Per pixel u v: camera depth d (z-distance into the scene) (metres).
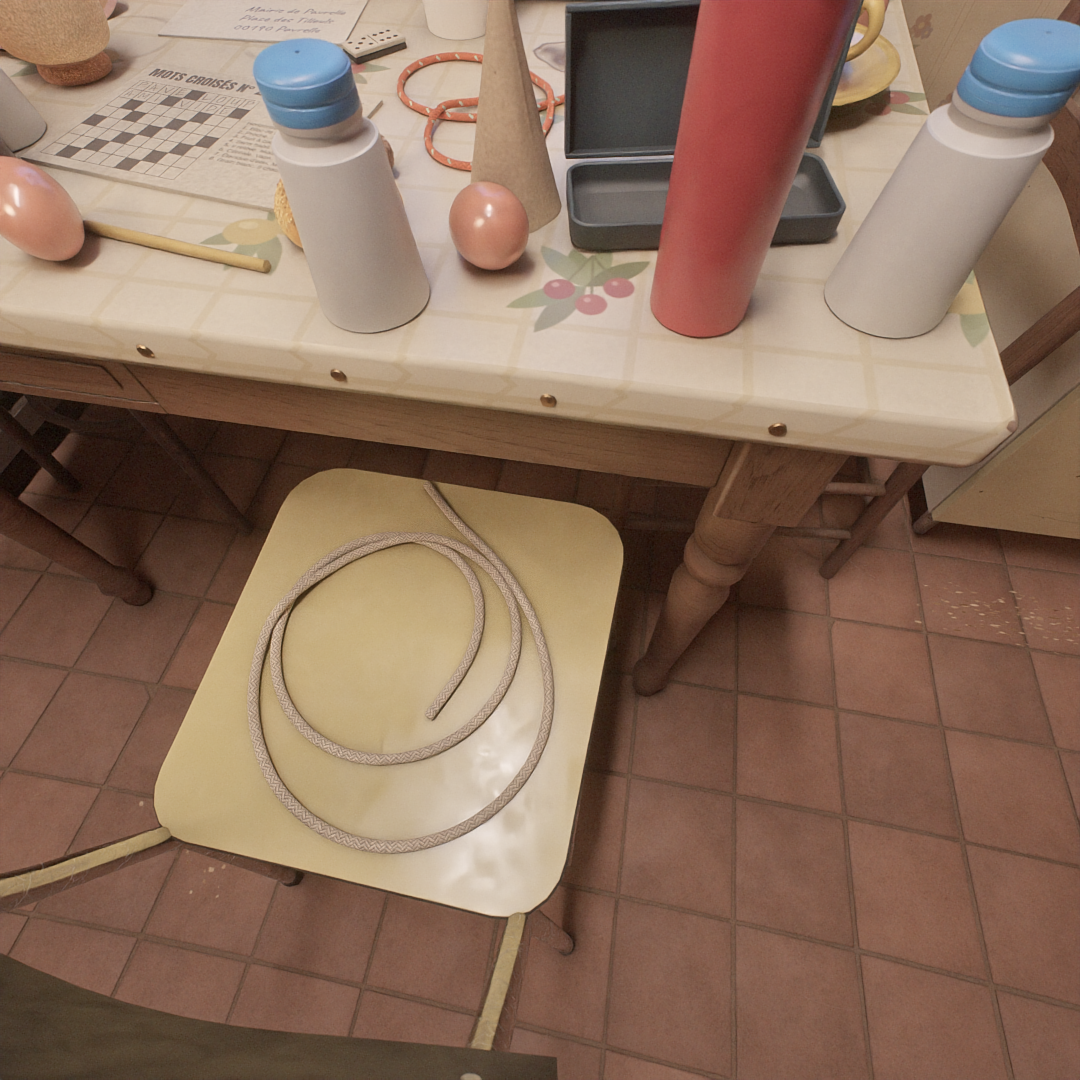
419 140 0.402
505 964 0.334
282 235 0.349
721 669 0.963
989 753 0.887
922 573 1.043
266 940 0.788
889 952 0.766
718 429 0.294
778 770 0.881
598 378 0.283
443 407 0.404
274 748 0.478
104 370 0.437
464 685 0.502
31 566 1.093
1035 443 0.782
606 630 0.524
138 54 0.472
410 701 0.496
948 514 0.946
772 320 0.301
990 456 0.845
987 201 0.237
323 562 0.557
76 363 0.436
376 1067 0.217
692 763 0.889
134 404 0.474
